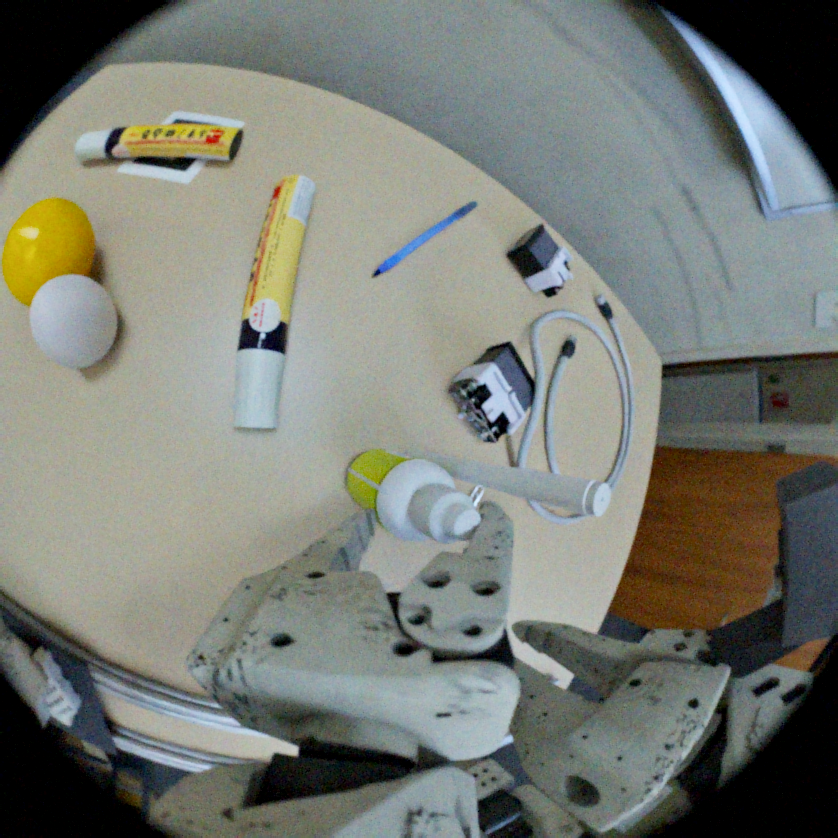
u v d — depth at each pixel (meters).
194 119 0.118
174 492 0.139
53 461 0.097
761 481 0.691
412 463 0.132
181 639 0.130
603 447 0.308
